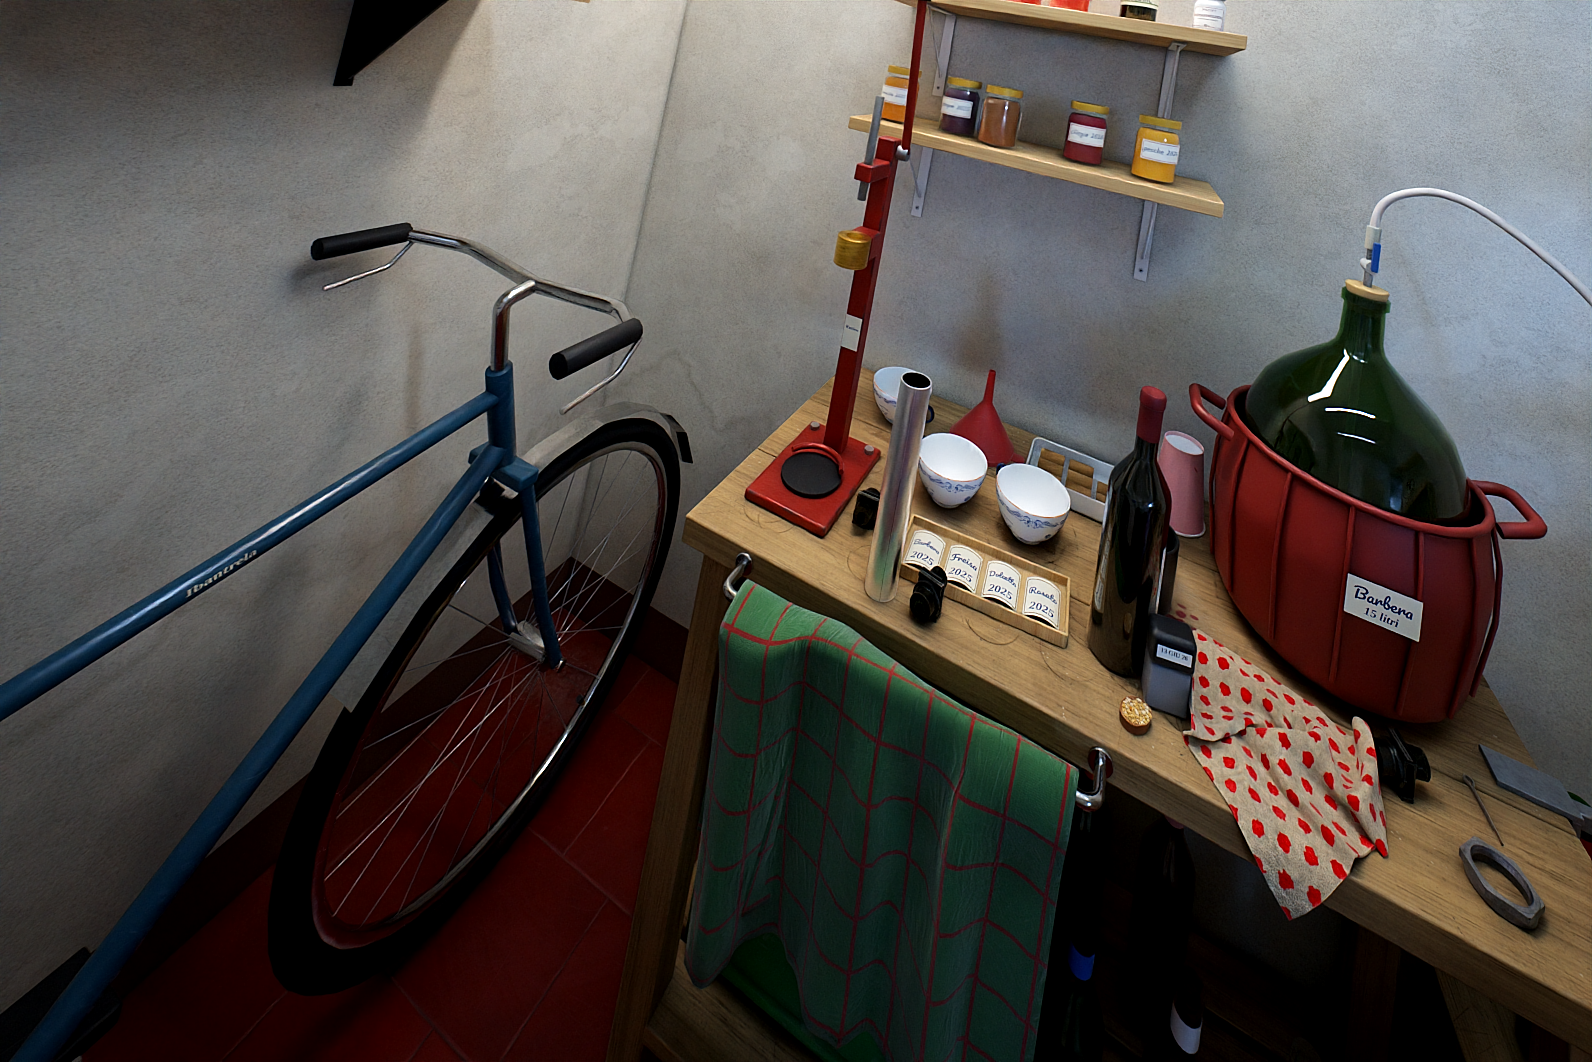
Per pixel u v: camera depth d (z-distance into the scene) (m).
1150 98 1.164
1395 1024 0.892
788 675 0.686
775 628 0.697
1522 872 0.575
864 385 1.207
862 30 1.380
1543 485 0.915
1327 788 0.617
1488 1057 0.756
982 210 1.240
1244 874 0.970
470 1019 0.855
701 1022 0.794
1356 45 1.065
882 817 0.641
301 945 0.744
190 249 0.781
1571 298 0.932
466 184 1.097
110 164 0.709
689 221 1.465
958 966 0.589
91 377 0.719
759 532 0.817
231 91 0.795
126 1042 0.790
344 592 1.005
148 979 0.840
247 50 0.804
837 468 0.935
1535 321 0.942
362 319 0.973
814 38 1.418
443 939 0.920
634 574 1.392
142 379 0.758
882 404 1.089
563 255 1.312
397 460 0.773
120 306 0.732
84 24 0.678
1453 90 1.012
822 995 0.625
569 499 1.424
